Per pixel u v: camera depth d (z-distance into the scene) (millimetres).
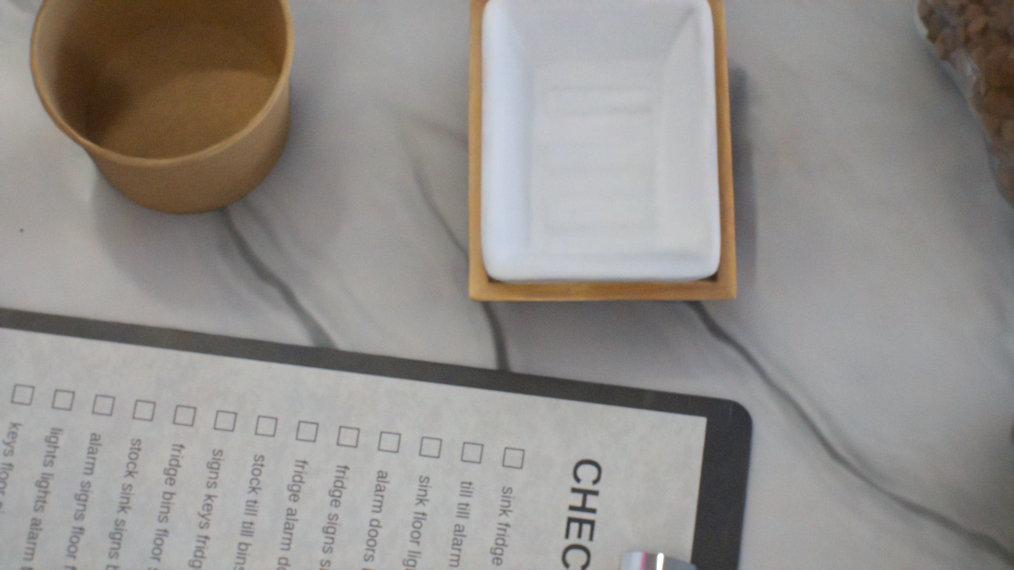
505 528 850
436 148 907
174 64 915
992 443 862
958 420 865
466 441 861
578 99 885
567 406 865
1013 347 874
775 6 925
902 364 873
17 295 890
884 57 917
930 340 876
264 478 858
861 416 866
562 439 861
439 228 896
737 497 853
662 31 880
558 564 845
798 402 869
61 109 868
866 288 884
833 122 907
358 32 925
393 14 927
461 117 911
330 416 866
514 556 846
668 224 868
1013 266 886
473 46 881
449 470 858
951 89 911
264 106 838
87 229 898
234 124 906
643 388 869
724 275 848
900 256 888
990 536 850
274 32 888
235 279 890
